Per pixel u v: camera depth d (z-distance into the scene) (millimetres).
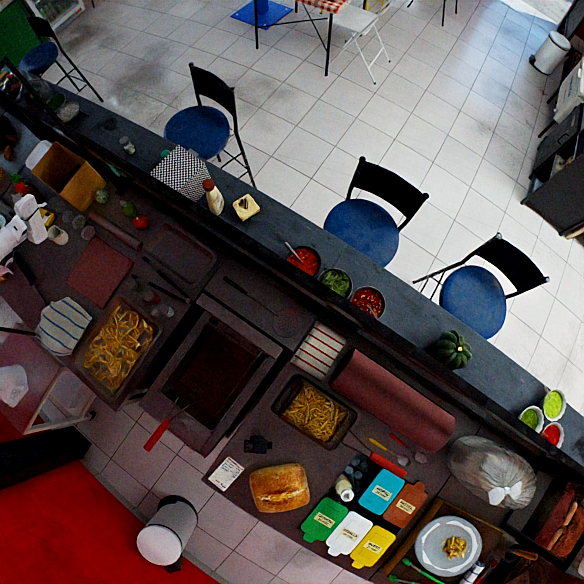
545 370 1978
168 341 1331
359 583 1789
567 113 1943
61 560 1195
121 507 1920
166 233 1372
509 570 908
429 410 1024
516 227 2218
